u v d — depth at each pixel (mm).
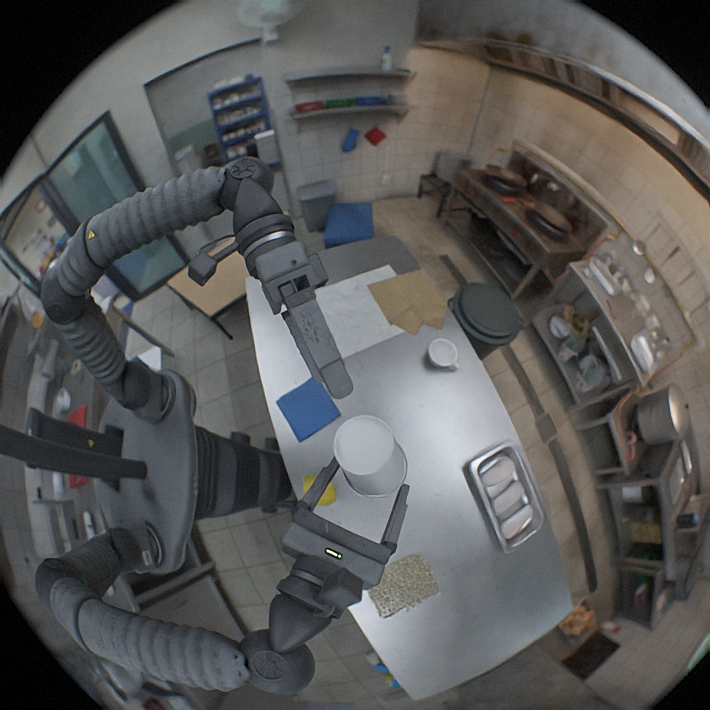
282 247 189
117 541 228
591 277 1104
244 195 177
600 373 1301
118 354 280
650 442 951
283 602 144
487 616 483
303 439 658
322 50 626
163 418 453
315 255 237
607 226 1059
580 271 1106
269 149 2386
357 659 936
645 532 900
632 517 1098
